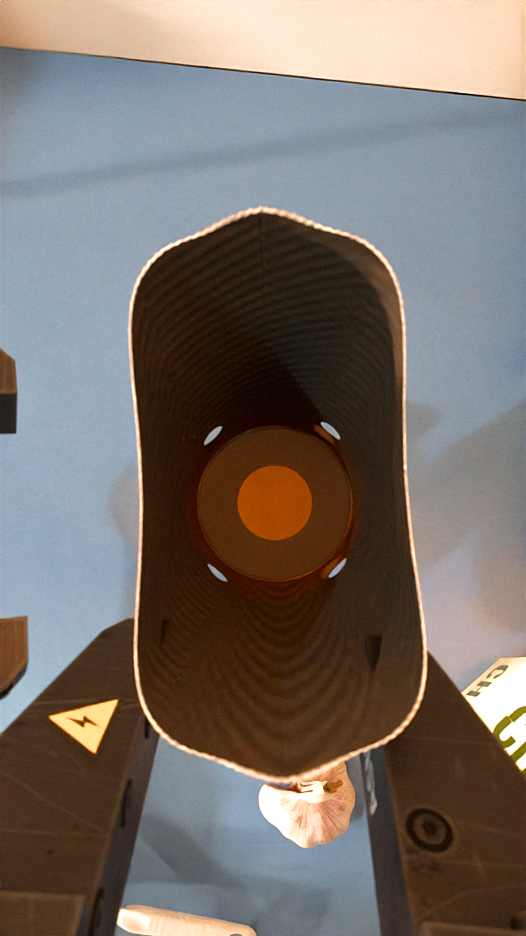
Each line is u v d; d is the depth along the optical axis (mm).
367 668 154
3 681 145
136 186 581
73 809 116
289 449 246
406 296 532
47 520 493
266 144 586
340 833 396
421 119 584
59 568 482
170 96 610
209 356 184
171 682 146
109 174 587
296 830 389
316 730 136
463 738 135
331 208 562
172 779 434
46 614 472
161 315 156
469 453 489
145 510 155
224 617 194
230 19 566
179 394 189
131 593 473
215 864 418
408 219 554
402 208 557
